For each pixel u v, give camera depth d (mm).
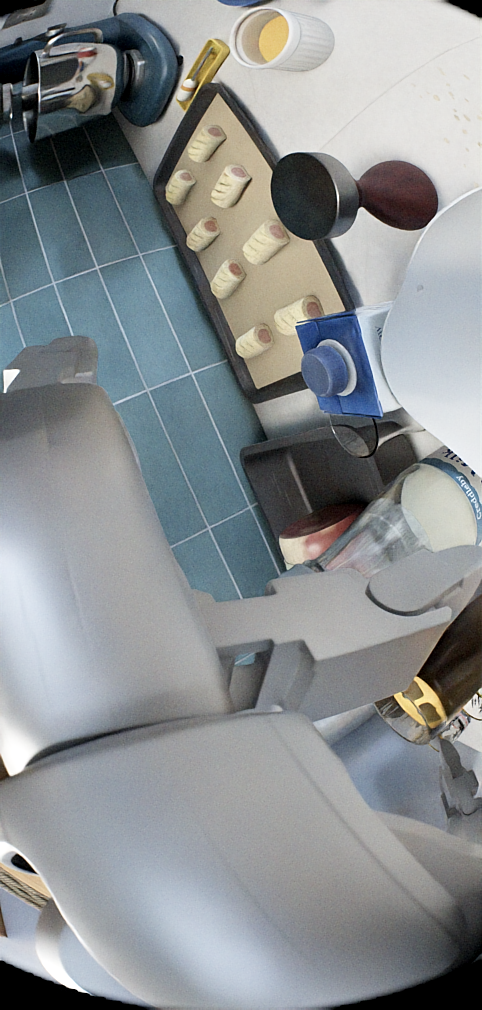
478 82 107
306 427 516
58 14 180
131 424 549
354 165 251
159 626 54
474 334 193
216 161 379
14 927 207
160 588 59
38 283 493
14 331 486
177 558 573
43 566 52
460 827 204
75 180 497
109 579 55
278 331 463
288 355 469
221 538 595
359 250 306
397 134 198
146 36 247
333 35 146
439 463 249
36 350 128
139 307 548
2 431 68
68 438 70
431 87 140
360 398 218
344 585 89
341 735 563
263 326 470
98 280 525
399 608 84
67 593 52
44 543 54
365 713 577
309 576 97
